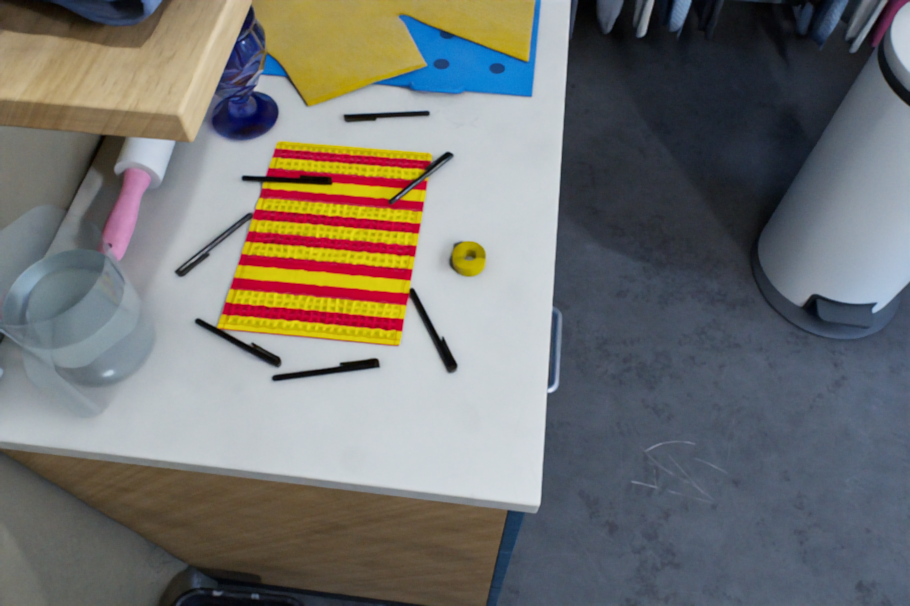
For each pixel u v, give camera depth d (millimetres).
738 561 1488
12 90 289
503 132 899
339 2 1020
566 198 1989
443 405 710
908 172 1352
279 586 1403
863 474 1581
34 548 850
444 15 1004
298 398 715
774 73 2238
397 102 928
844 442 1619
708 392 1684
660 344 1751
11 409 712
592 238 1917
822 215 1567
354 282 782
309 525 897
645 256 1886
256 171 869
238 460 682
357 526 869
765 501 1552
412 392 717
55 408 712
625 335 1765
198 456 685
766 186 2005
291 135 900
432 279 787
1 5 317
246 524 939
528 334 750
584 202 1981
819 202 1563
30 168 774
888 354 1732
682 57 2280
